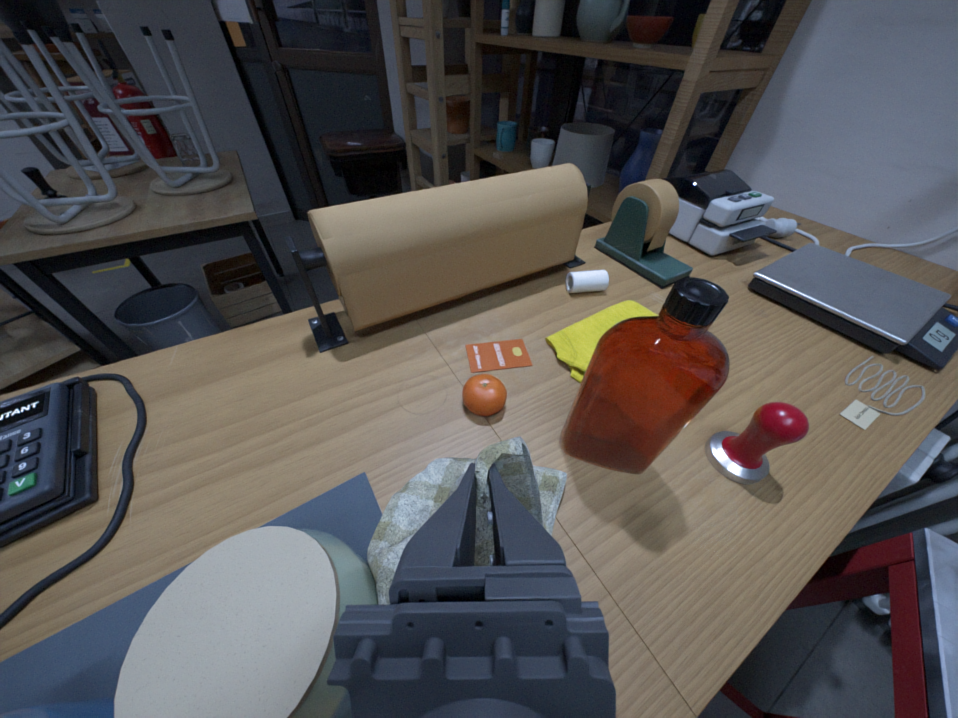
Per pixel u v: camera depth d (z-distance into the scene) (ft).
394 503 0.973
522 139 4.915
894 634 1.032
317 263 1.318
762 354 1.550
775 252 2.241
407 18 4.136
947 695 0.842
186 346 1.503
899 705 0.921
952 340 1.567
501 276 1.707
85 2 7.506
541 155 3.875
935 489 2.456
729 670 0.793
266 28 6.194
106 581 0.887
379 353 1.499
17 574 0.894
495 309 1.741
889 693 2.925
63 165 8.446
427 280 1.481
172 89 4.268
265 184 8.281
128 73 6.980
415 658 0.314
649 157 3.023
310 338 1.557
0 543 0.917
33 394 1.141
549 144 3.797
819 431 1.264
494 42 3.581
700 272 2.042
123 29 5.840
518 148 4.658
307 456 1.147
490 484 0.560
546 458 1.162
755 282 1.859
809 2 2.231
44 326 4.533
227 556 0.654
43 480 0.940
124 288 6.809
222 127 7.250
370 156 5.692
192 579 0.627
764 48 2.428
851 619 3.284
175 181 4.298
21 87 3.384
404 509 0.968
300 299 6.684
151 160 3.962
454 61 5.539
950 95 1.935
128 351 4.440
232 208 4.071
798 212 2.683
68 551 0.934
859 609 3.341
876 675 3.005
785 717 2.348
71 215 3.633
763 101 2.627
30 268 3.464
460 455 1.163
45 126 3.119
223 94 6.944
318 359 1.465
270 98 7.156
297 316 1.666
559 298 1.821
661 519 1.029
